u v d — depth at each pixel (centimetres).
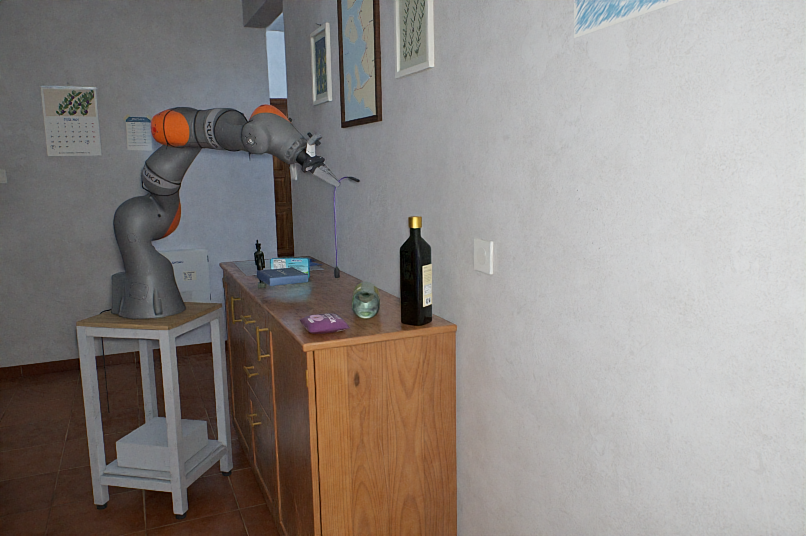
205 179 435.4
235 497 253.6
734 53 91.8
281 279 210.1
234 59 432.3
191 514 241.8
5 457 292.9
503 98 147.7
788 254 86.7
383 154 218.3
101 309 420.9
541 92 134.3
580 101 123.2
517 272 148.0
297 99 317.0
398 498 175.7
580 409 130.6
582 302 127.4
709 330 99.6
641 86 108.6
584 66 121.3
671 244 105.3
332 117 267.3
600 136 118.8
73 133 400.5
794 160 84.9
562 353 134.7
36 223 399.6
